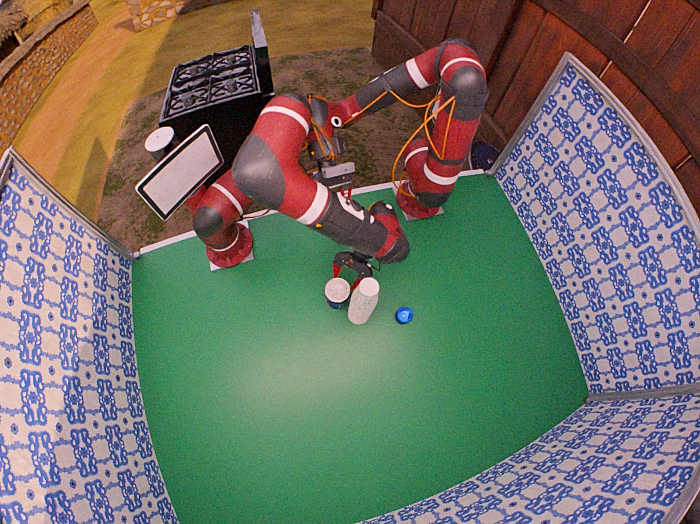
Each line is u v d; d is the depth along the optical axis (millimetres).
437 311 1078
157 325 970
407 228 1199
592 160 763
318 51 3009
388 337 1030
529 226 1222
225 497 768
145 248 1083
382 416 928
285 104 448
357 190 1254
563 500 466
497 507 594
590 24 697
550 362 1029
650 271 630
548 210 1071
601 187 763
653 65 523
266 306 1037
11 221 374
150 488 659
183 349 950
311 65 2853
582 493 445
